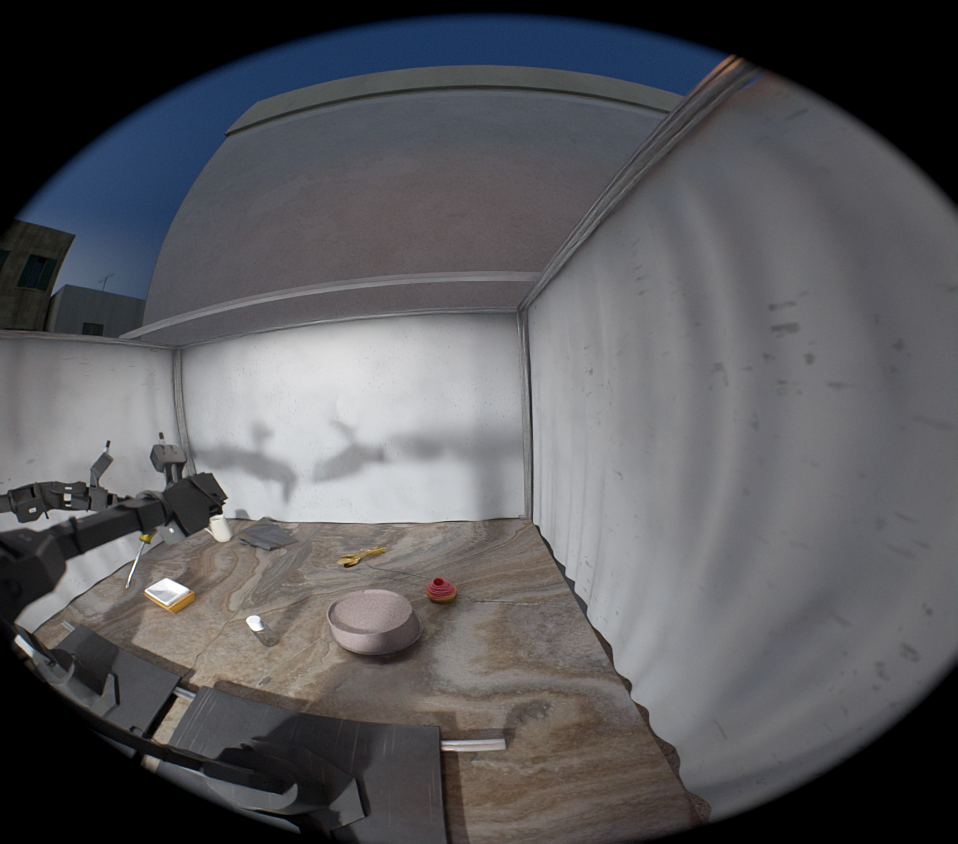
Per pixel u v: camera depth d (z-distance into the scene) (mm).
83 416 467
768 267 148
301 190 873
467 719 275
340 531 988
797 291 132
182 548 720
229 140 647
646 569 357
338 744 177
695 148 129
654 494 361
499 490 1091
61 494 207
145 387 731
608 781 113
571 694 321
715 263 195
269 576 659
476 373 997
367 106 703
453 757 188
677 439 299
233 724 152
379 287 1015
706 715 151
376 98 676
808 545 137
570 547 684
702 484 268
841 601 99
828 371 126
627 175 217
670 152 157
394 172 887
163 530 201
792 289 135
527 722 265
